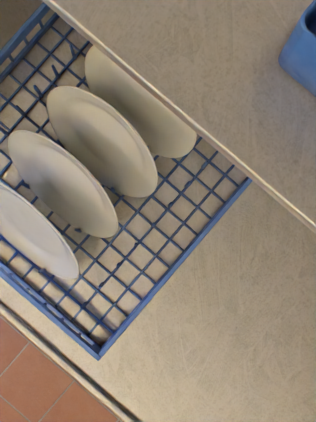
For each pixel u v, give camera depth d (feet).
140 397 3.837
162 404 3.837
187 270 3.879
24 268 3.864
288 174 1.934
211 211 3.899
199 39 1.950
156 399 3.838
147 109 3.586
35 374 6.746
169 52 1.946
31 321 3.849
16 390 6.735
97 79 3.650
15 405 6.727
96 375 3.839
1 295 3.854
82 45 3.937
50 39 3.936
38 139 3.261
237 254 3.888
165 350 3.853
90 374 3.839
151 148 3.797
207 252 3.886
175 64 1.945
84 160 3.814
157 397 3.838
